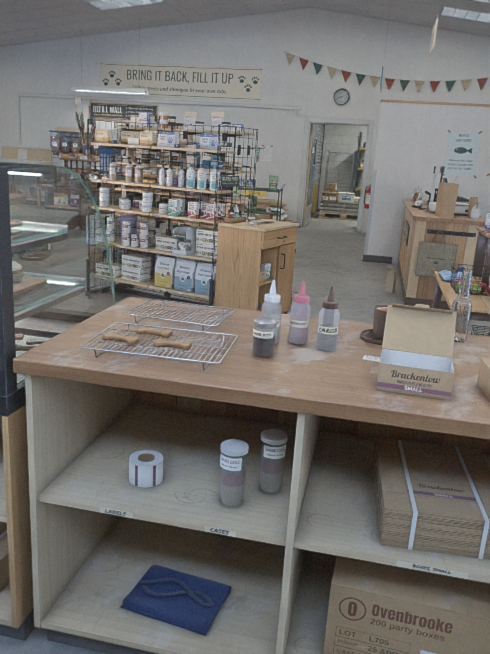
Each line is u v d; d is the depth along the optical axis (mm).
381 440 1875
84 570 1986
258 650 1710
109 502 1649
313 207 14768
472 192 8531
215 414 2236
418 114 8423
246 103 12433
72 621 1771
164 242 5487
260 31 12033
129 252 6147
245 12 11844
